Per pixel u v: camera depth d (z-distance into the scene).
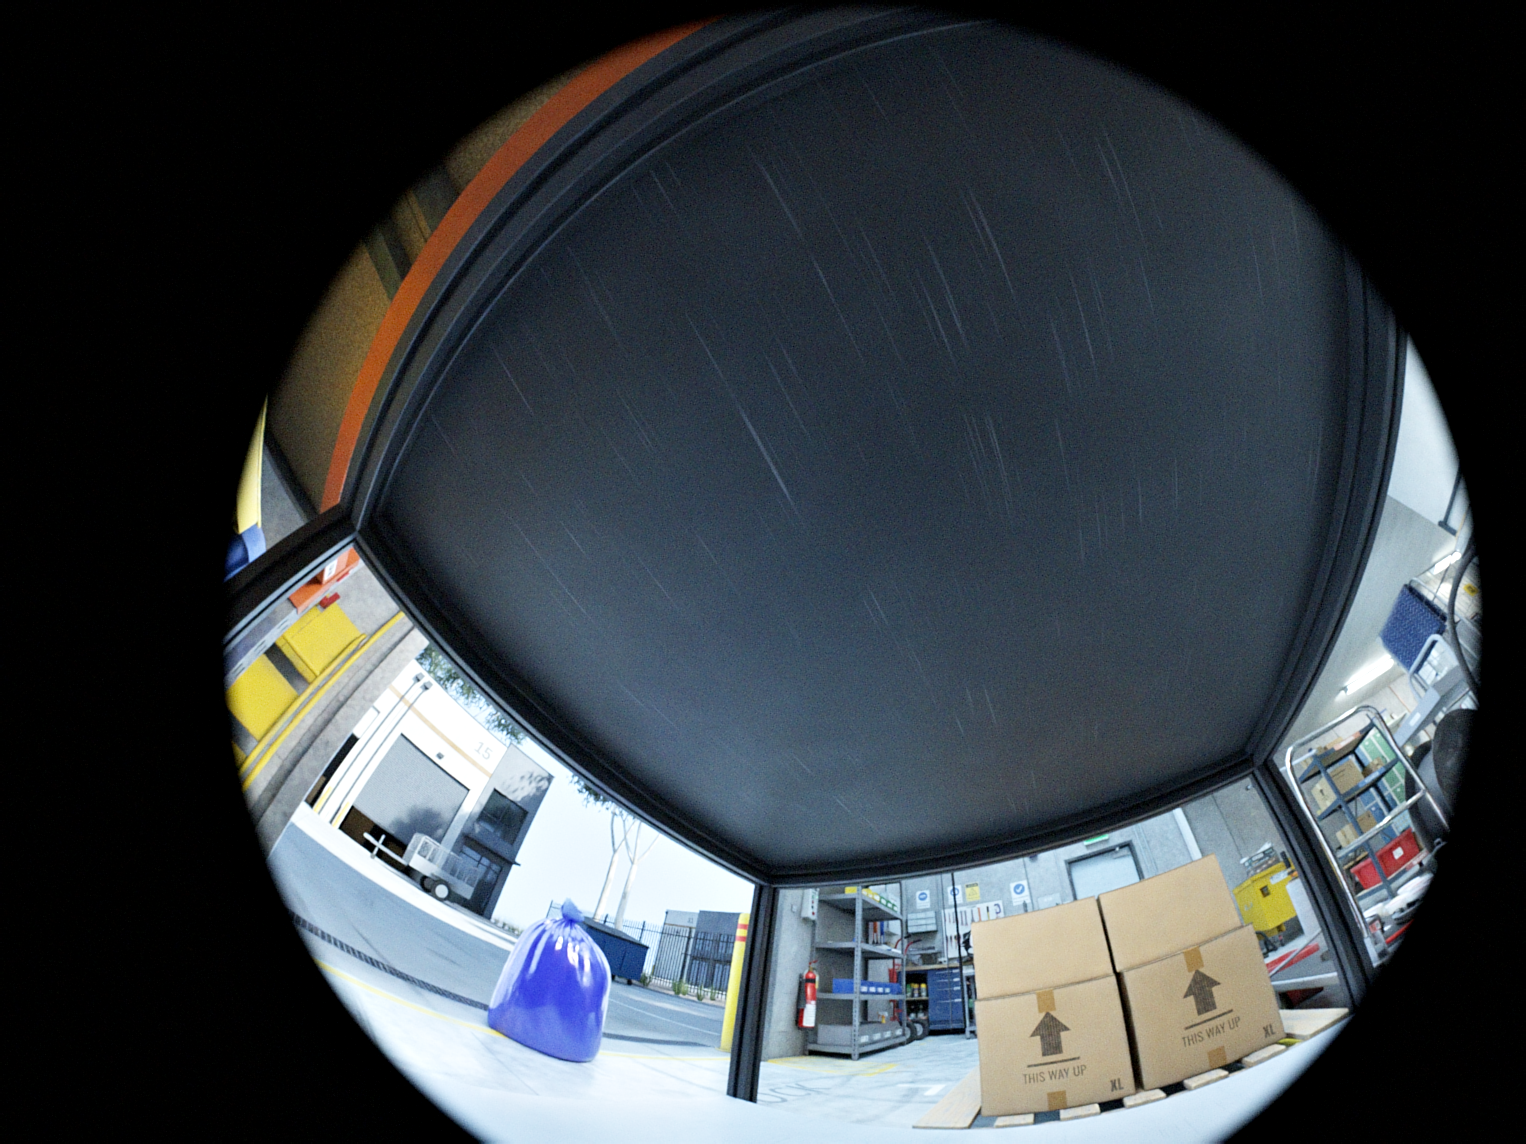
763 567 0.358
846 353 0.243
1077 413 0.257
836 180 0.161
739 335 0.233
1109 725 0.499
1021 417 0.264
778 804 0.650
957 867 0.727
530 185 0.110
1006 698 0.461
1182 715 0.490
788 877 0.859
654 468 0.297
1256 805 3.491
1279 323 0.165
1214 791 0.578
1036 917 0.942
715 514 0.325
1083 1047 0.573
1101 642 0.402
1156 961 0.651
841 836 0.733
